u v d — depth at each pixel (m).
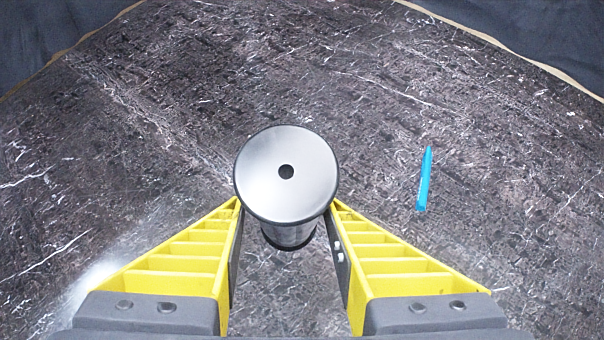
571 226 0.442
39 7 0.613
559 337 0.369
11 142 0.564
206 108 0.574
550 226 0.444
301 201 0.166
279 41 0.655
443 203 0.470
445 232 0.449
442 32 0.658
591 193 0.466
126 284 0.114
